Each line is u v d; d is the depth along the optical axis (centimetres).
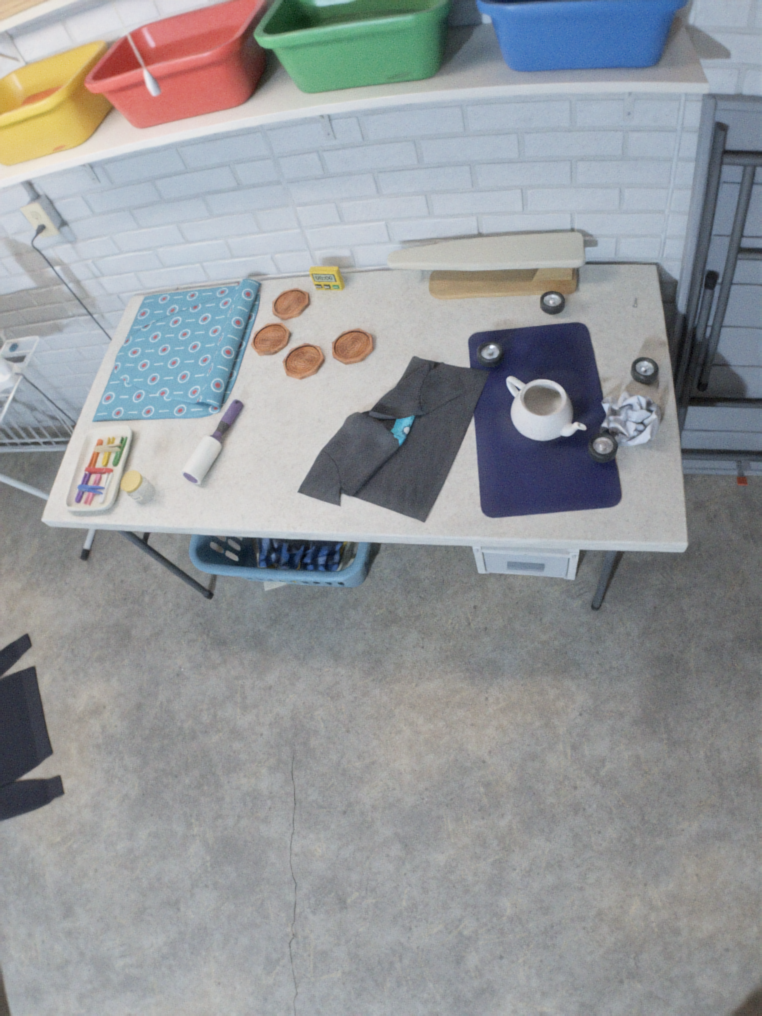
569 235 143.6
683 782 160.4
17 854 183.3
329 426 144.3
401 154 133.1
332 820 174.0
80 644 215.5
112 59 101.4
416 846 166.7
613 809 161.2
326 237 158.4
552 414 125.0
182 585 218.4
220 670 201.5
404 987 149.1
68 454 157.5
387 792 175.1
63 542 237.6
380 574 206.4
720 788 157.4
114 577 225.4
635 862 153.5
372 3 98.2
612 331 141.7
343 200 147.4
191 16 102.4
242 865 171.9
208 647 205.9
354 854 168.5
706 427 182.9
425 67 92.2
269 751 186.6
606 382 135.8
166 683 202.8
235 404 149.5
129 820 183.4
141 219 156.5
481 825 166.2
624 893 150.4
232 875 170.9
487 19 102.2
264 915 164.2
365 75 94.4
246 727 191.3
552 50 86.0
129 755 193.4
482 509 127.4
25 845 184.4
